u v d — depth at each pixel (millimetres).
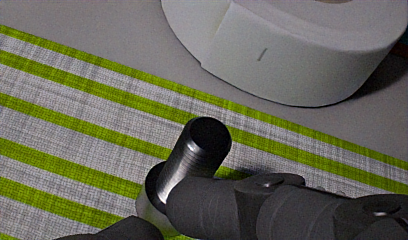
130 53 315
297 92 317
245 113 313
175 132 290
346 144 325
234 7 284
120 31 322
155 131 287
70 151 263
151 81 305
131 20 331
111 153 270
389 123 351
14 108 267
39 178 249
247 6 285
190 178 136
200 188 131
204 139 210
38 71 285
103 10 328
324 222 99
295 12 295
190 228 131
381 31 313
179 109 300
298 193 111
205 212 127
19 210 237
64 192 250
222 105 311
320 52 290
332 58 295
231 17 288
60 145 263
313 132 322
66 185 252
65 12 318
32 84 279
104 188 258
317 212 102
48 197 245
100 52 308
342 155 318
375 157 326
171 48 327
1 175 244
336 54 292
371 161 323
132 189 262
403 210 91
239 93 323
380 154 329
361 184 310
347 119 340
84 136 271
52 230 237
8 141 255
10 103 268
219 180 131
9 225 231
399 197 98
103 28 320
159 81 307
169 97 303
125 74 302
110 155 269
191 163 213
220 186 128
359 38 301
